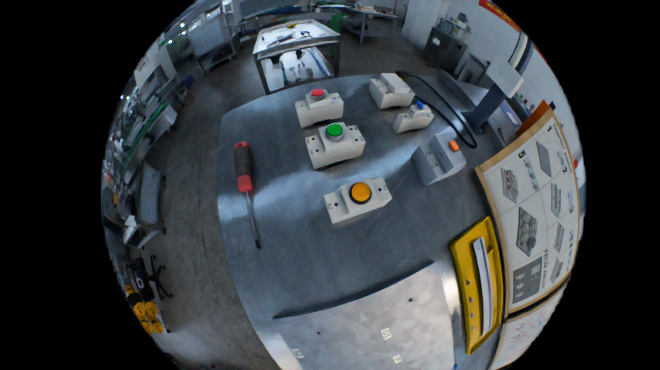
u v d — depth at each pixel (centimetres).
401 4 282.7
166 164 118.3
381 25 299.3
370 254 24.5
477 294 21.2
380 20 343.3
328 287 22.6
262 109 33.4
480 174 27.8
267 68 100.1
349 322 19.2
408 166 29.8
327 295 22.1
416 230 26.0
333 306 20.3
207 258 93.6
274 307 20.7
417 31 196.8
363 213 26.6
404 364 15.4
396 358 16.2
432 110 36.1
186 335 51.2
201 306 76.3
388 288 21.2
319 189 27.5
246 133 30.9
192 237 97.2
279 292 21.7
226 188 26.7
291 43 57.1
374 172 29.0
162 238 89.9
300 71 96.6
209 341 60.9
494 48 80.2
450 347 15.9
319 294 22.1
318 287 22.5
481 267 22.5
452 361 13.7
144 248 76.4
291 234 24.9
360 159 29.7
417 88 39.1
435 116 35.4
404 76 37.1
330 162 27.9
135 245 56.5
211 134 131.6
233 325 76.5
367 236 25.4
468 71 158.5
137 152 49.2
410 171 29.5
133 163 49.1
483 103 28.1
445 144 23.5
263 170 28.2
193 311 71.2
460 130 34.8
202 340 58.0
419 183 28.8
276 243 24.3
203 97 157.5
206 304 78.5
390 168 29.4
